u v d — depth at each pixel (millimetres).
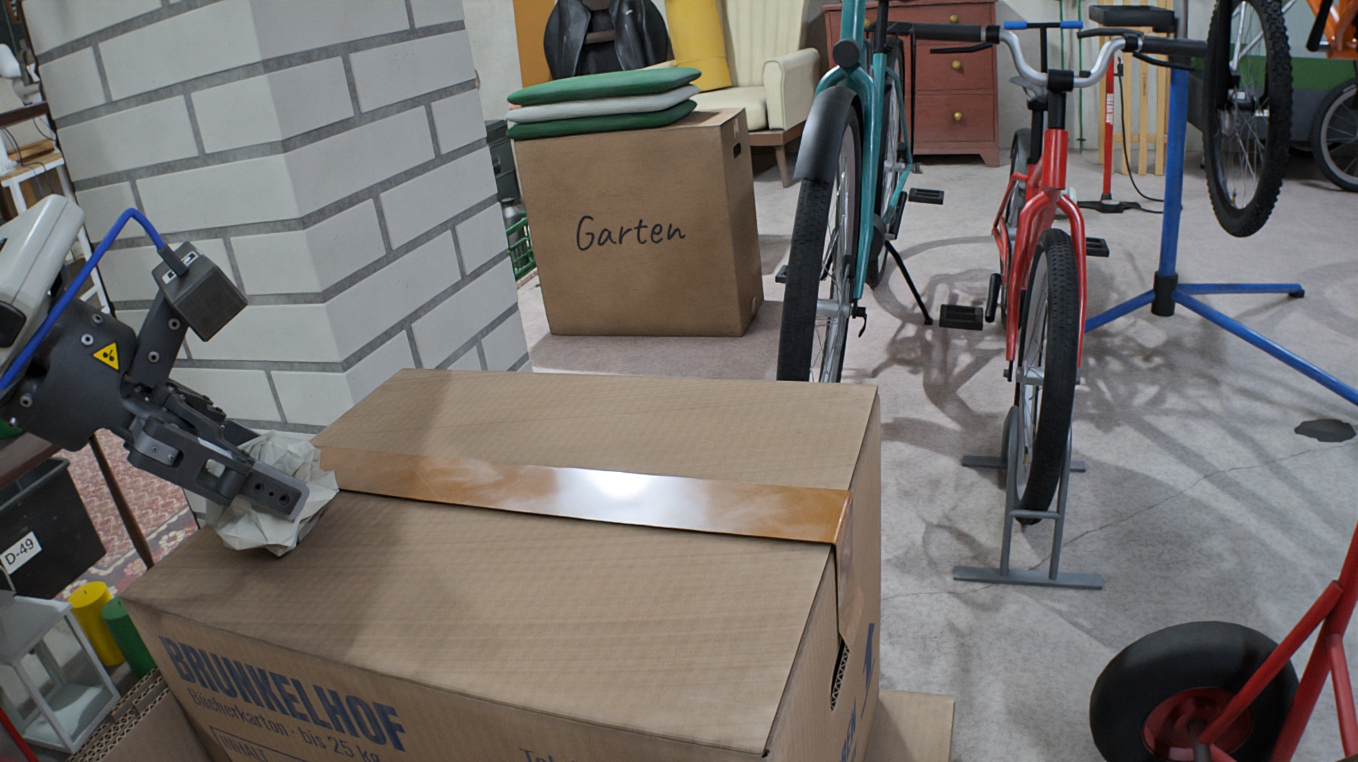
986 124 3681
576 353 2363
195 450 388
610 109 2127
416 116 922
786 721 345
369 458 572
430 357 975
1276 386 1698
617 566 436
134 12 718
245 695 449
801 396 576
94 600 1135
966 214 3116
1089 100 3857
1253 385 1717
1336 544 1215
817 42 4185
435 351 984
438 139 965
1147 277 2358
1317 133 2897
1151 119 3788
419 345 954
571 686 360
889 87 2084
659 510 472
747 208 2329
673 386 615
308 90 757
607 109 2129
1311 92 2890
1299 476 1397
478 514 498
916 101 3742
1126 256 2535
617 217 2264
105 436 2279
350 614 422
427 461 558
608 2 4096
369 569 458
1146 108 3306
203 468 425
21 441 953
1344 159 3444
